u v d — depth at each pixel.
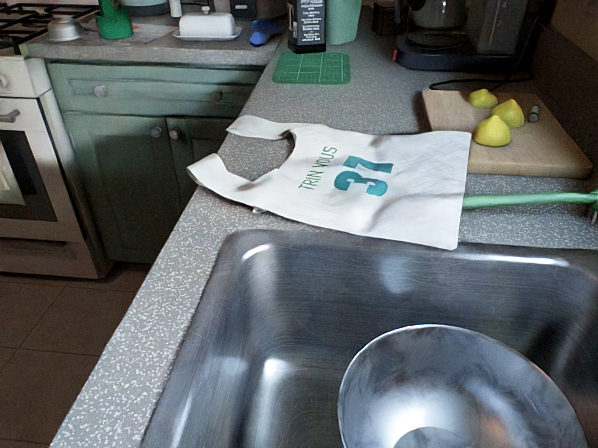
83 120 1.461
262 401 0.612
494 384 0.566
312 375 0.647
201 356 0.428
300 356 0.663
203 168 0.660
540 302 0.569
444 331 0.571
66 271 1.786
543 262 0.540
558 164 0.682
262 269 0.576
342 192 0.652
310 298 0.610
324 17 1.172
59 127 1.489
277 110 0.909
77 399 0.395
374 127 0.843
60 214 1.613
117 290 1.820
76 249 1.714
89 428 0.374
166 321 0.466
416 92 0.986
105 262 1.828
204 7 1.306
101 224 1.697
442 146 0.719
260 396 0.617
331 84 1.025
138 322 0.465
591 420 0.516
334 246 0.562
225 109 1.385
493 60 1.057
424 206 0.594
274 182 0.647
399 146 0.741
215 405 0.463
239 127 0.812
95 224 1.738
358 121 0.865
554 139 0.750
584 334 0.541
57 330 1.656
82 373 1.509
